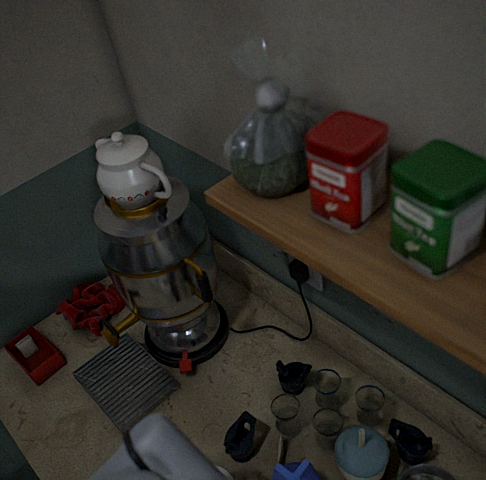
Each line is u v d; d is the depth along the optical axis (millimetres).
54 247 1290
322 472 987
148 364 1207
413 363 987
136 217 945
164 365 1203
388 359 1020
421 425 1023
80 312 1314
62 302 1303
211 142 1080
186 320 1089
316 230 684
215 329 1196
